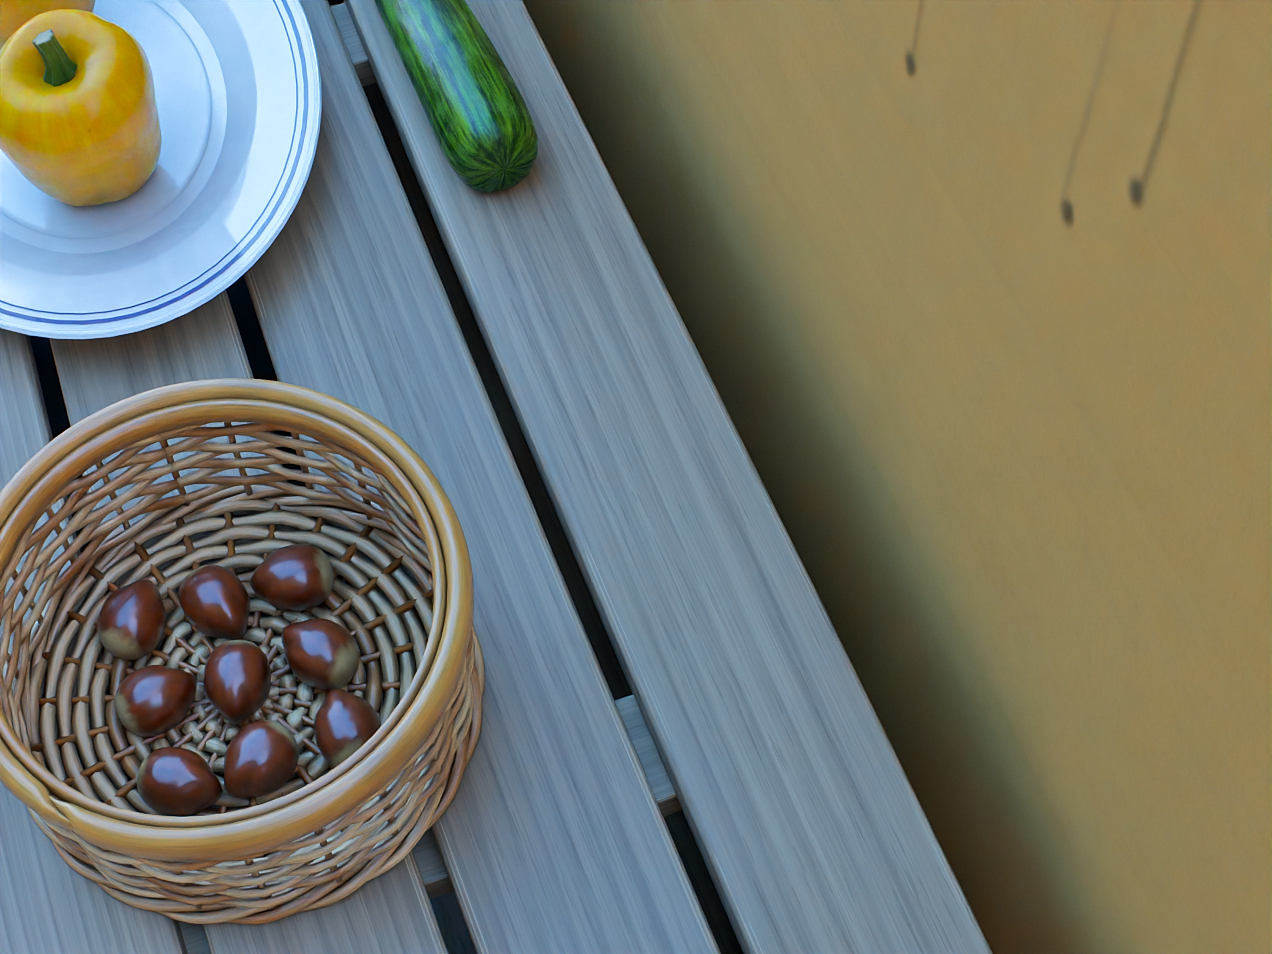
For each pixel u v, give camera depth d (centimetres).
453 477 81.5
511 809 73.3
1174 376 56.1
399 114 93.2
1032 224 62.4
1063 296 61.9
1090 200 57.8
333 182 90.6
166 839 62.9
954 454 76.3
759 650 77.2
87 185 85.4
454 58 88.8
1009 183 63.1
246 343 134.5
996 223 65.2
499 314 86.3
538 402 83.7
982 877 89.9
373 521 79.0
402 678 75.5
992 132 63.1
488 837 72.6
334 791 63.9
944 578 82.1
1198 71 49.2
